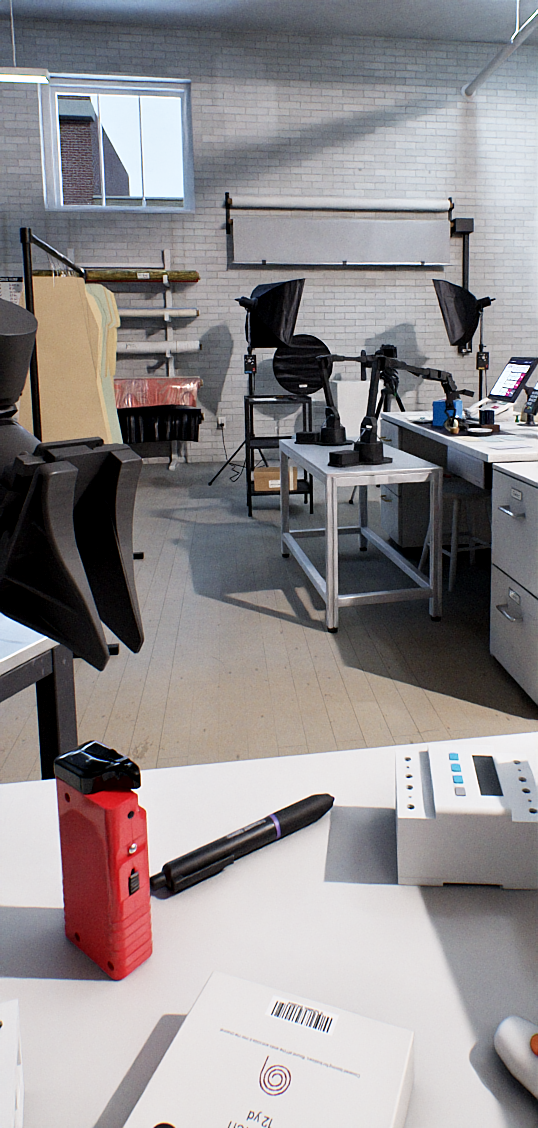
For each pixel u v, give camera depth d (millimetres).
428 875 426
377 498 5311
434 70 7072
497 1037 320
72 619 417
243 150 6882
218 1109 279
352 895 421
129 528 452
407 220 7067
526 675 2196
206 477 6279
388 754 567
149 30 6630
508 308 7473
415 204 7063
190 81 6791
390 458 3018
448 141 7174
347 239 6979
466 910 408
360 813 495
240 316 7059
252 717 2157
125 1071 319
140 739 2041
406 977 365
